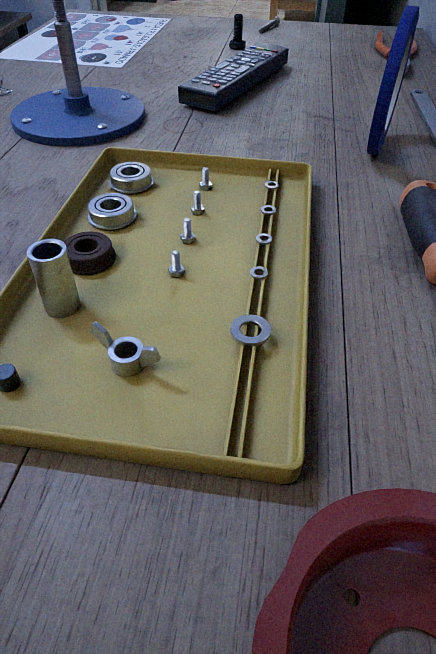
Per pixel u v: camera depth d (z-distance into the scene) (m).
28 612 0.189
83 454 0.234
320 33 0.790
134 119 0.509
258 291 0.322
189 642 0.183
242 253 0.351
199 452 0.220
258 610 0.191
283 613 0.163
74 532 0.211
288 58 0.693
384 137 0.477
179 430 0.244
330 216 0.396
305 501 0.223
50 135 0.478
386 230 0.382
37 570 0.200
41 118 0.507
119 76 0.629
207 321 0.301
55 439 0.227
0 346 0.283
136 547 0.207
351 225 0.387
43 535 0.210
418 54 0.716
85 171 0.445
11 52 0.694
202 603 0.192
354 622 0.186
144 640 0.183
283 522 0.216
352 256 0.357
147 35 0.765
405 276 0.341
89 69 0.647
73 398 0.257
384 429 0.251
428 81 0.632
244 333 0.284
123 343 0.272
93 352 0.281
